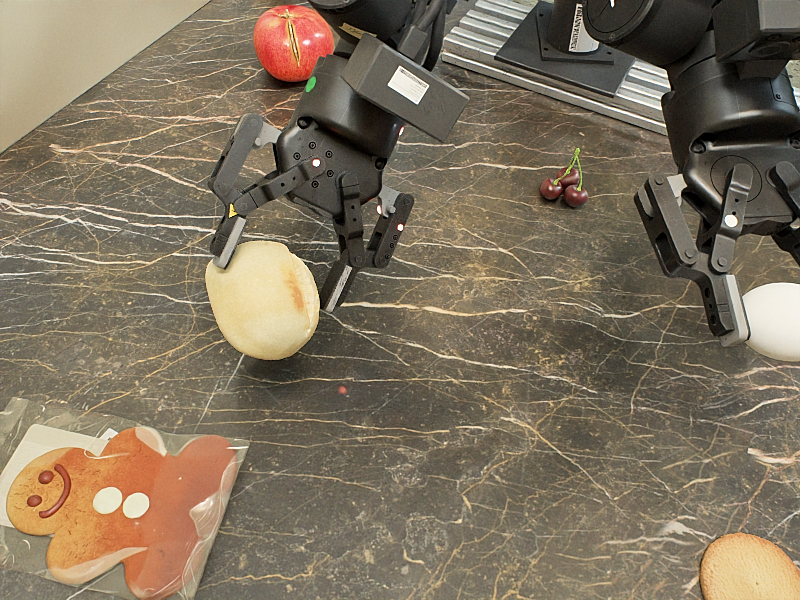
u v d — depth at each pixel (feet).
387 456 1.785
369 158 1.735
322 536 1.655
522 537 1.672
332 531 1.663
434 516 1.695
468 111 2.646
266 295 1.647
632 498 1.742
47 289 2.064
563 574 1.623
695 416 1.889
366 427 1.832
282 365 1.937
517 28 2.782
